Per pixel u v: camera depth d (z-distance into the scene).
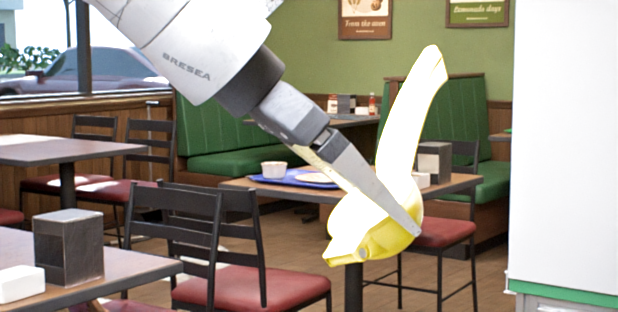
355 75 6.930
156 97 6.474
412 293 4.566
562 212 1.592
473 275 4.041
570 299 1.608
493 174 5.576
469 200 5.200
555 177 1.593
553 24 1.564
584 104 1.548
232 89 0.583
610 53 1.512
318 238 5.869
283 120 0.566
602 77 1.525
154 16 0.553
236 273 3.069
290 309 2.854
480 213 5.261
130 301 2.750
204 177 6.393
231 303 2.786
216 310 2.835
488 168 5.842
